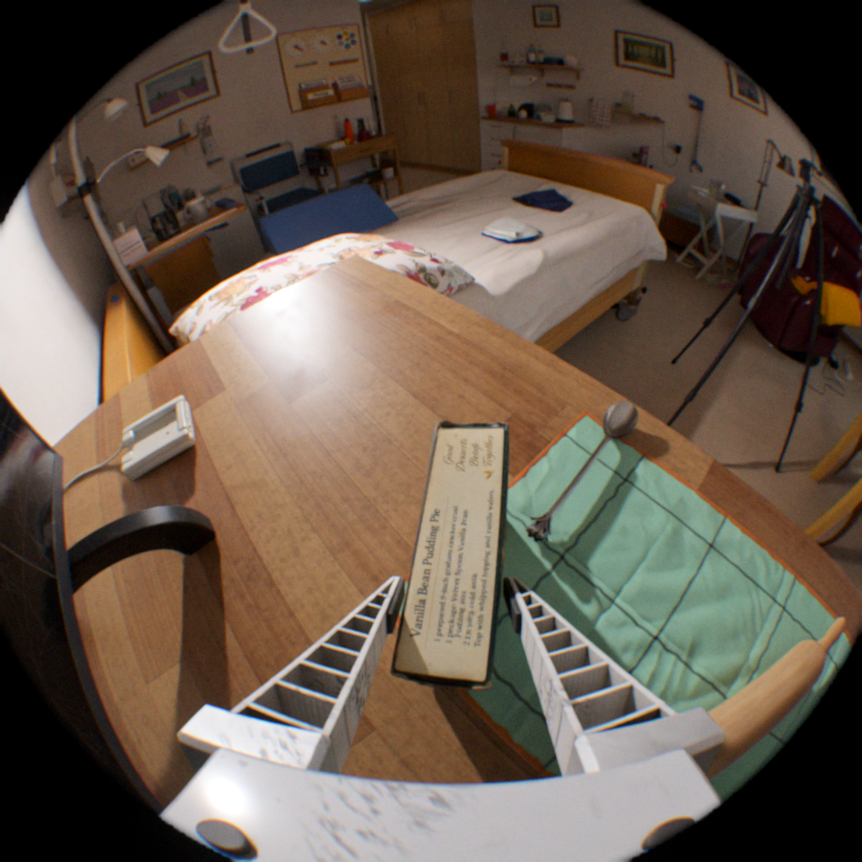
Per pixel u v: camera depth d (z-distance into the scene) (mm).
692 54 1292
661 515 215
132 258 1057
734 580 178
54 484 178
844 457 1171
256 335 390
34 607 97
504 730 150
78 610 193
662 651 163
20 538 114
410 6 2599
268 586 211
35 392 376
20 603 86
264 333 390
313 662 79
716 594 176
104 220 1451
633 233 1270
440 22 2628
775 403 1448
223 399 327
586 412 276
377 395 308
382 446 274
